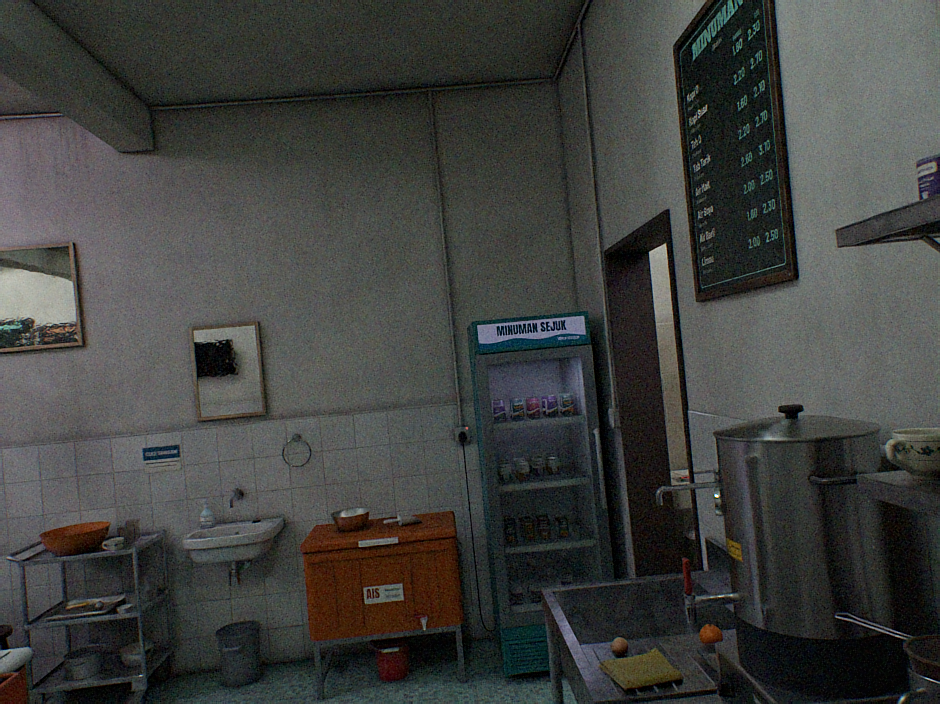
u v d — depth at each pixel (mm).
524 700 3533
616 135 3239
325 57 3831
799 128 1714
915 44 1312
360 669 4079
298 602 4301
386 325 4351
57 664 4237
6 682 1426
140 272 4292
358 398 4338
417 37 3697
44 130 4279
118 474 4265
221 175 4320
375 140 4363
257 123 4333
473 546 4300
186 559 4276
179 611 4270
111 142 4106
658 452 3567
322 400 4328
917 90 1316
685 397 2634
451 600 3772
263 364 4316
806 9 1646
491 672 3877
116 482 4264
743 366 2135
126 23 3316
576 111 3975
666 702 1644
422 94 4379
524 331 3721
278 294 4325
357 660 4209
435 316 4364
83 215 4282
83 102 3524
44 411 4258
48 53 3162
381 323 4350
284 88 4188
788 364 1867
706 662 1827
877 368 1500
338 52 3786
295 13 3349
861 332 1543
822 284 1674
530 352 3717
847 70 1514
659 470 3566
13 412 4250
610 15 3171
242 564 4193
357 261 4348
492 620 4349
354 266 4347
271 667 4235
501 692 3638
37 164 4275
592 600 2473
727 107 2069
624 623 2474
